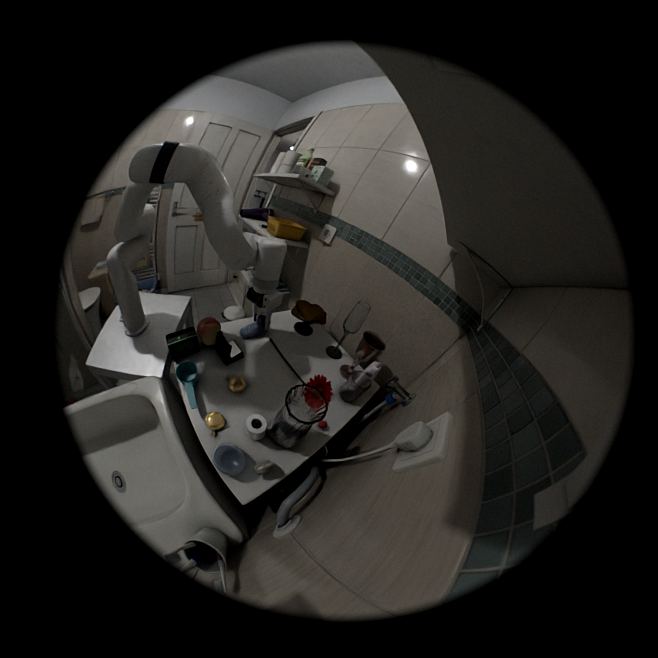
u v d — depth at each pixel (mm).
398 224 488
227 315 1171
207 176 148
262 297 409
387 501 113
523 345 125
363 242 587
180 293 1293
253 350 469
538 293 132
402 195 442
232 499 232
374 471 204
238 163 827
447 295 459
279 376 452
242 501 163
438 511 60
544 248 69
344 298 703
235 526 107
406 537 50
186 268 1230
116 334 182
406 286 536
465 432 126
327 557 52
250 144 717
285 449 305
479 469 69
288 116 569
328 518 131
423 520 60
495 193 75
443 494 74
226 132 435
